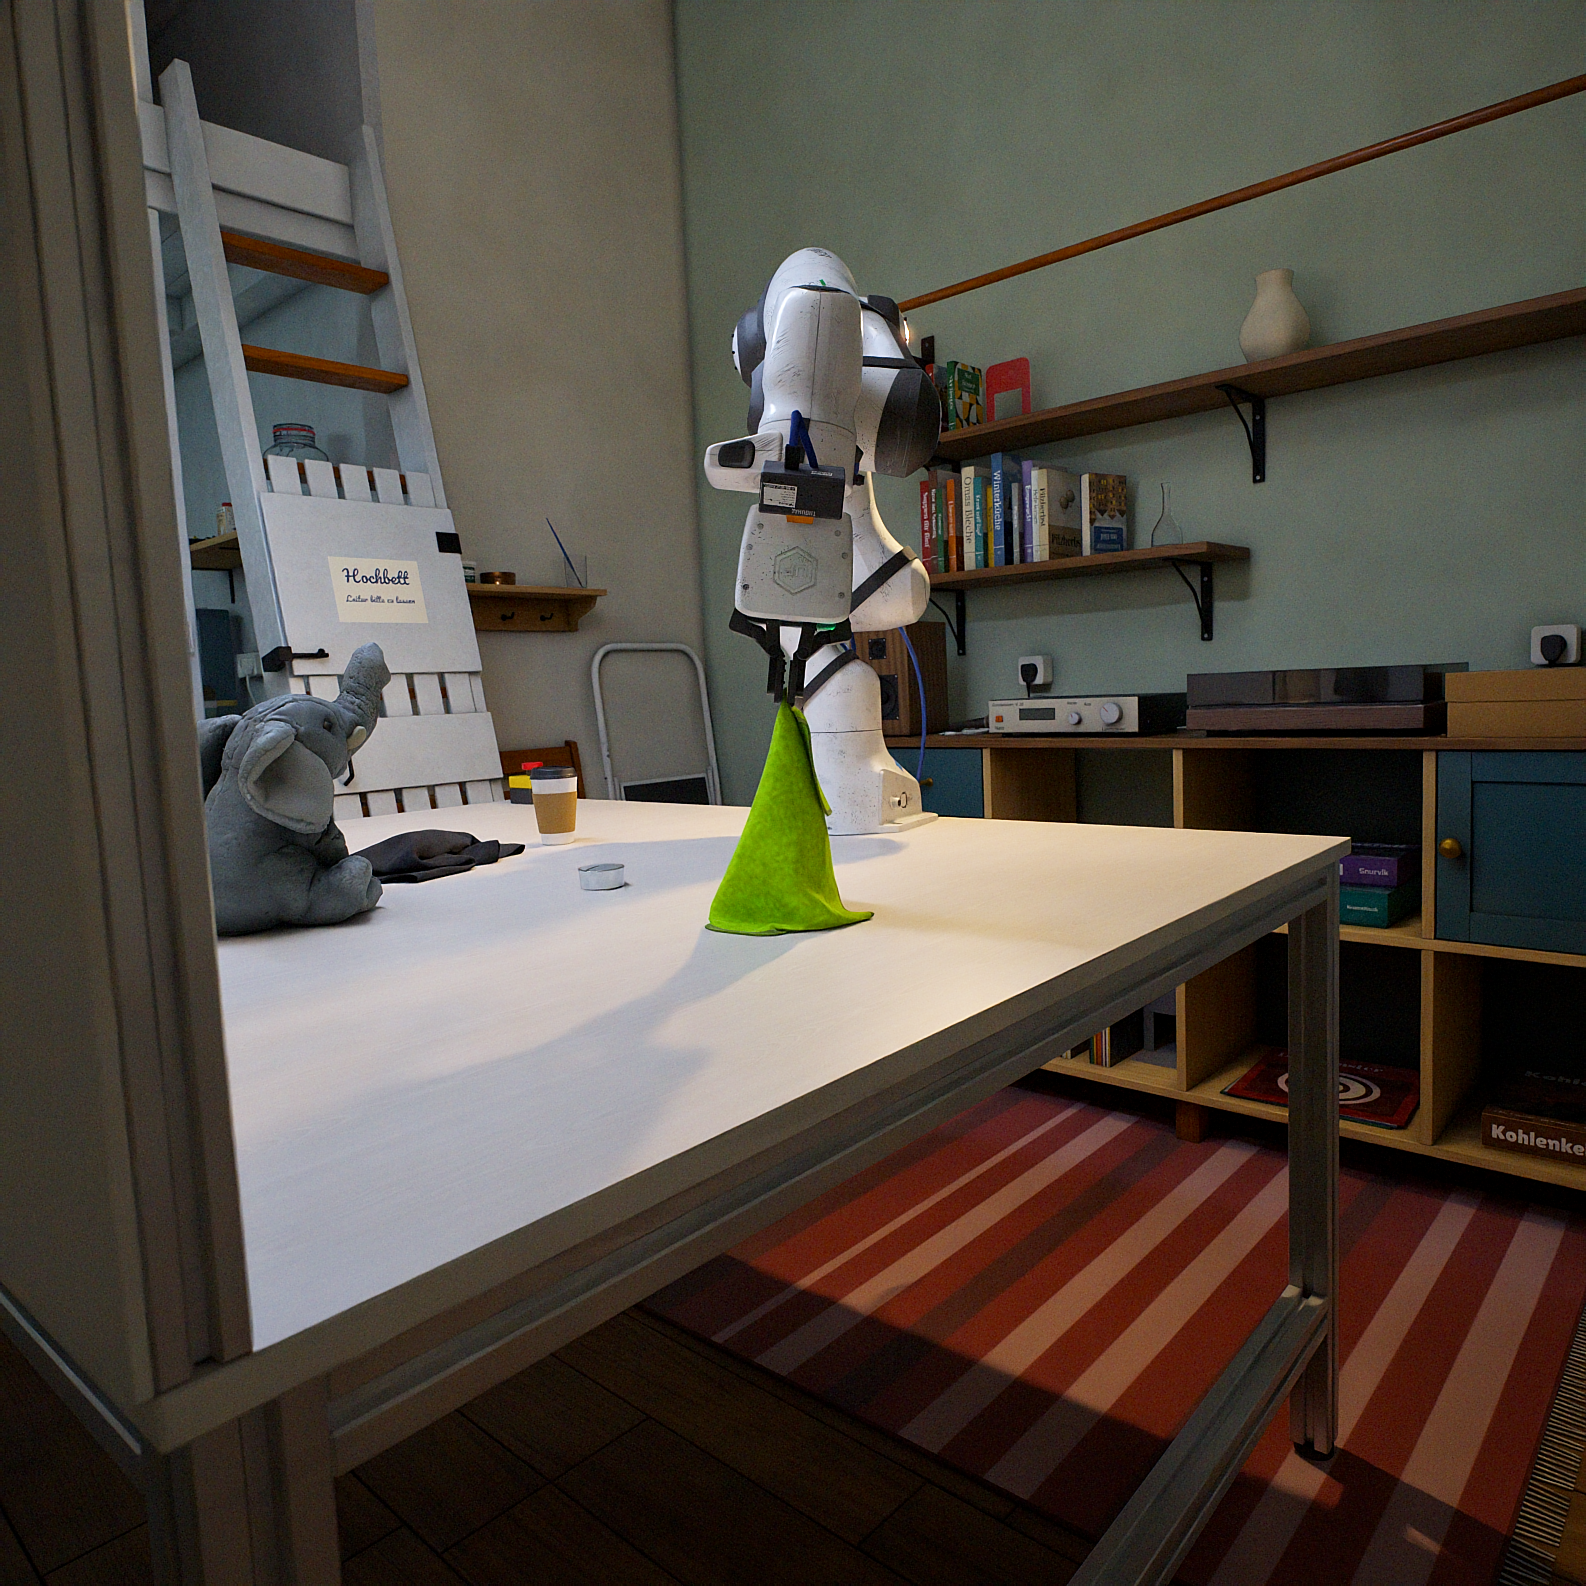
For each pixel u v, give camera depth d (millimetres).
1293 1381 1234
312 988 818
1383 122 2242
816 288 958
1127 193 2610
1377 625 2340
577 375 3326
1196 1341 1612
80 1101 334
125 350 321
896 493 3143
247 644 3632
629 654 3504
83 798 316
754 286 3427
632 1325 1727
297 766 1033
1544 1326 1611
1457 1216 1940
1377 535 2323
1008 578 2738
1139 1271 1807
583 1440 1465
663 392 3571
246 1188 479
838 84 3139
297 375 2581
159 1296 335
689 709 3696
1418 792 2269
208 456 3695
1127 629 2717
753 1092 567
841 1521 1303
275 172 2668
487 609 3110
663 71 3530
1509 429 2149
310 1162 504
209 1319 351
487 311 3099
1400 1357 1554
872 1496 1341
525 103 3167
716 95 3456
